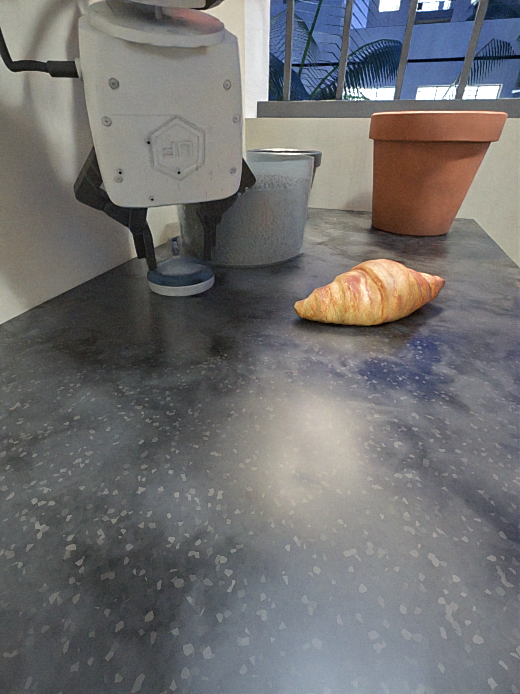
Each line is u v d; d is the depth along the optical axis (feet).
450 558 0.406
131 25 0.580
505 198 1.939
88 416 0.600
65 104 0.963
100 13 0.604
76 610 0.359
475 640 0.341
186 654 0.330
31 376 0.695
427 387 0.677
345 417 0.604
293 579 0.386
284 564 0.399
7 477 0.494
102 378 0.691
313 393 0.658
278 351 0.782
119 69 0.614
